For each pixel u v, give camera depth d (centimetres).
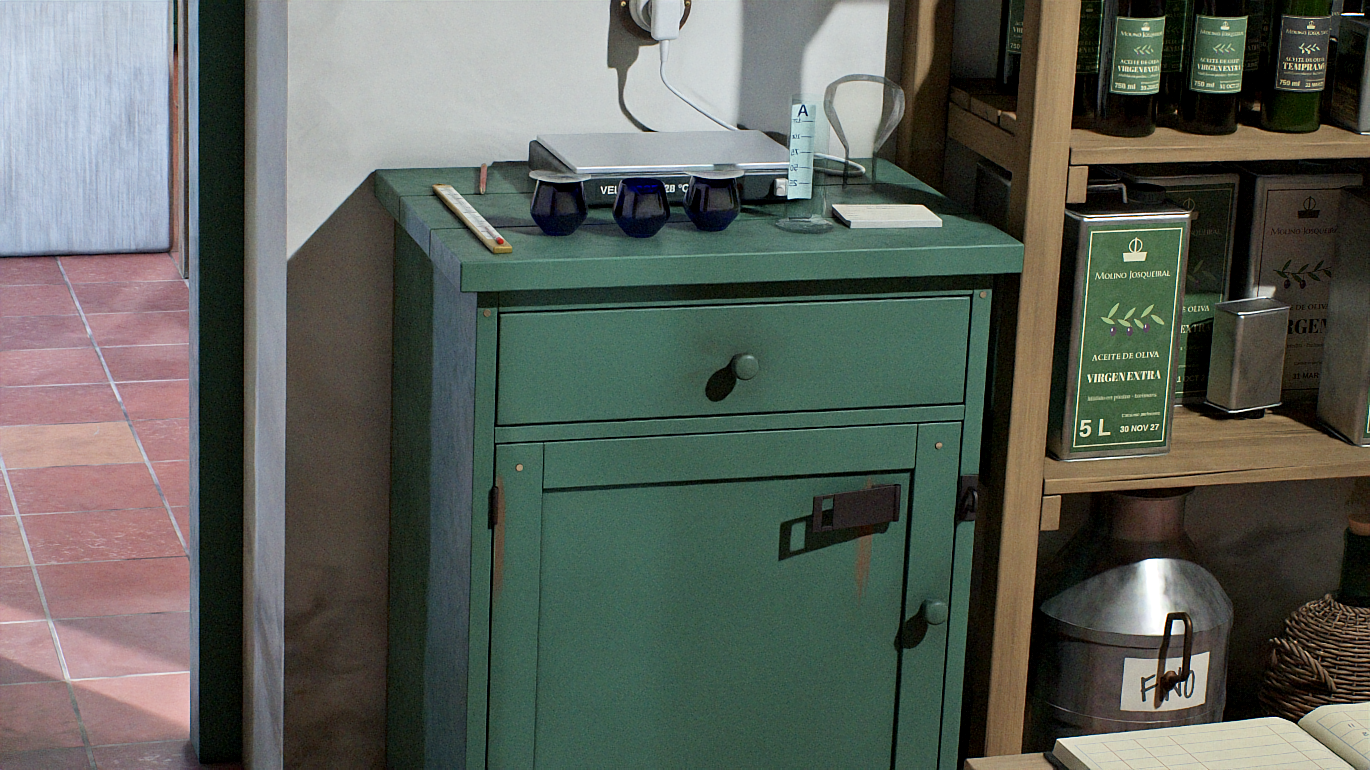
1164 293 373.6
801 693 366.3
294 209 376.0
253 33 393.3
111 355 615.4
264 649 406.3
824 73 391.3
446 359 355.4
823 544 361.6
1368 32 369.3
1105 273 370.1
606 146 371.4
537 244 344.3
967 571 367.4
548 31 379.2
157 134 685.9
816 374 354.3
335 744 397.8
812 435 356.4
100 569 498.5
